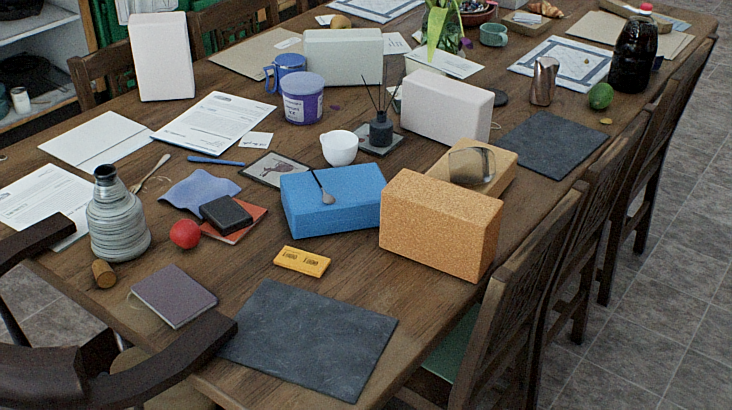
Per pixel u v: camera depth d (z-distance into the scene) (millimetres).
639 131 1795
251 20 2472
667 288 2562
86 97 2026
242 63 2230
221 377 1254
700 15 2661
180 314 1354
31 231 1499
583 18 2592
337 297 1420
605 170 1645
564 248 1666
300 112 1925
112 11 3184
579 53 2354
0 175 1730
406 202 1437
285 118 1980
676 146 3344
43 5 3248
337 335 1331
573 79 2201
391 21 2545
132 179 1729
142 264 1485
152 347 1315
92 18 3184
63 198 1659
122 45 2078
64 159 1784
